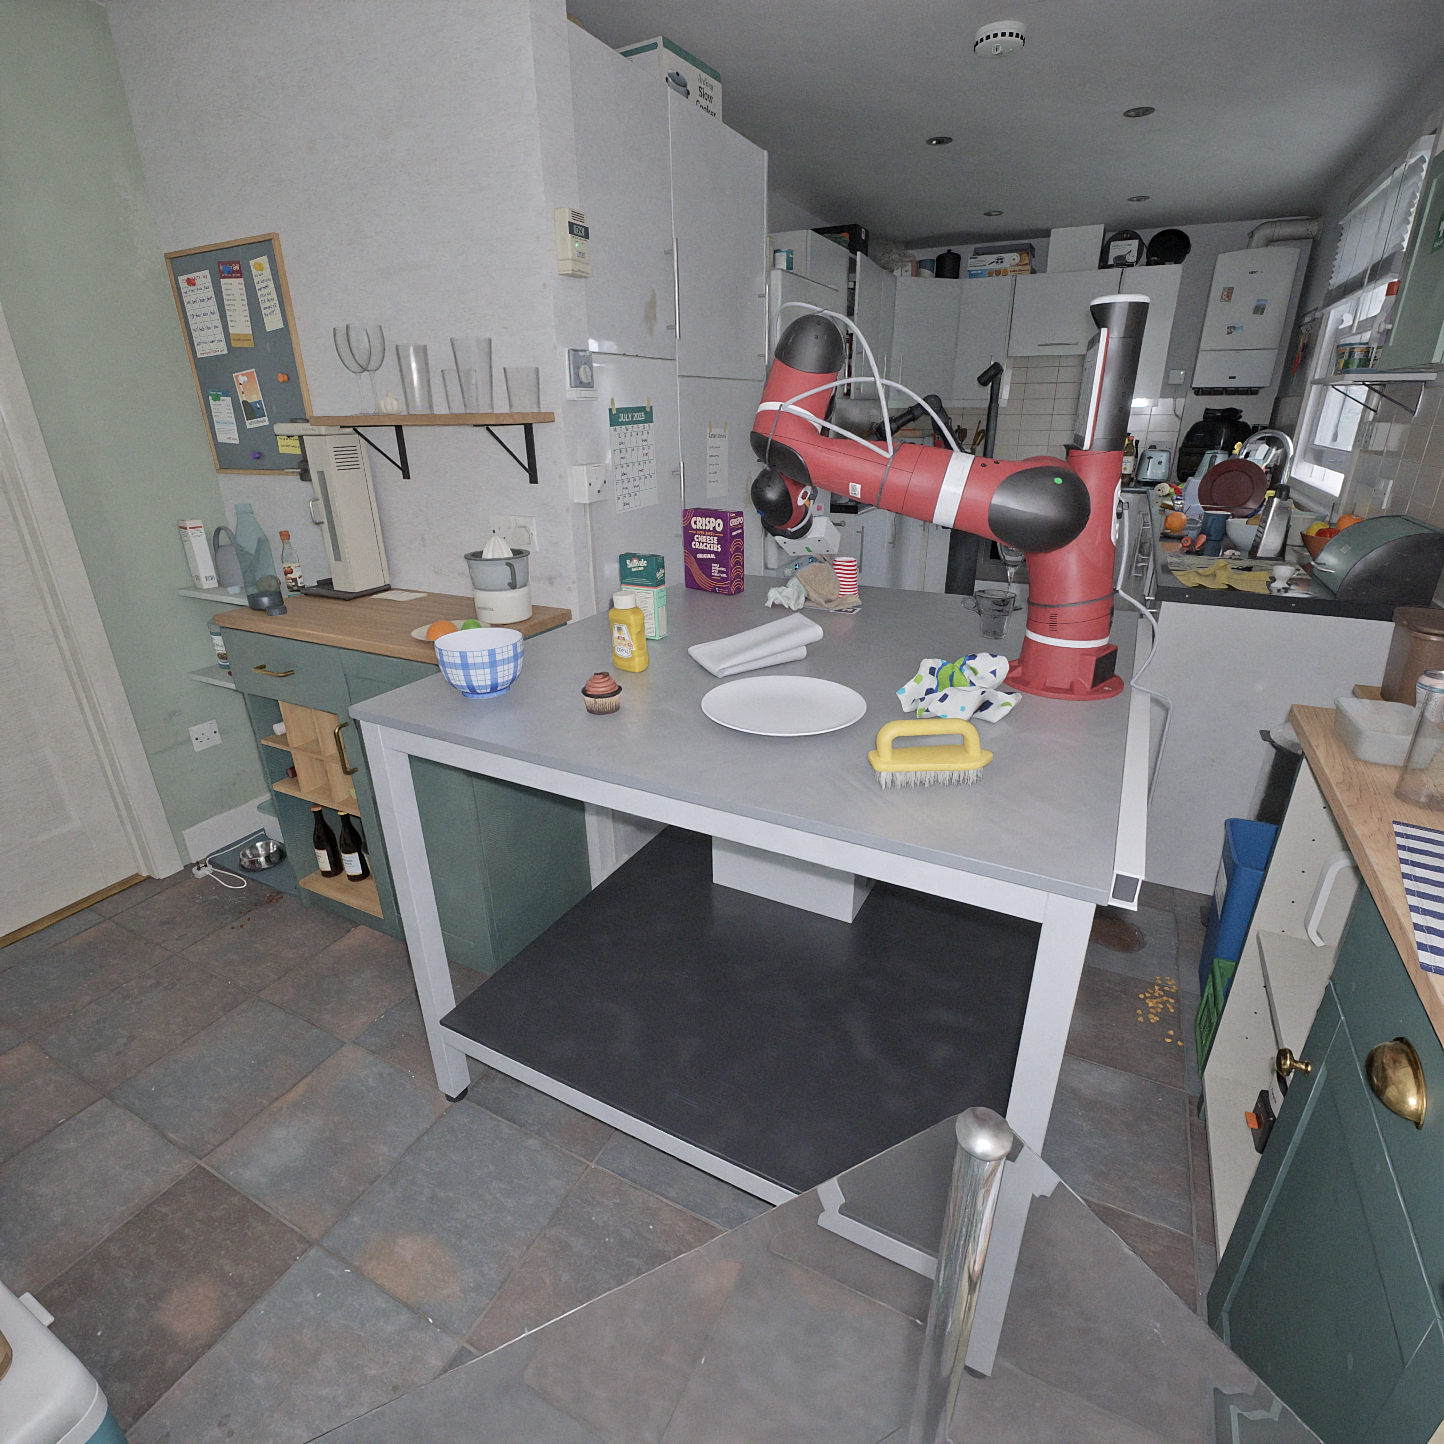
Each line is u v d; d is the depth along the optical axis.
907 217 4.292
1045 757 1.064
